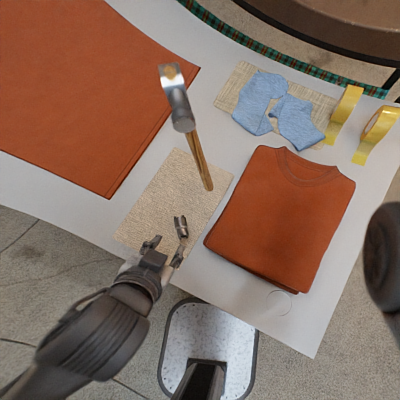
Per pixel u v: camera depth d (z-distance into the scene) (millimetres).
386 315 184
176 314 1039
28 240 1385
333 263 553
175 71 273
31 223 1407
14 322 1292
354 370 1224
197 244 565
